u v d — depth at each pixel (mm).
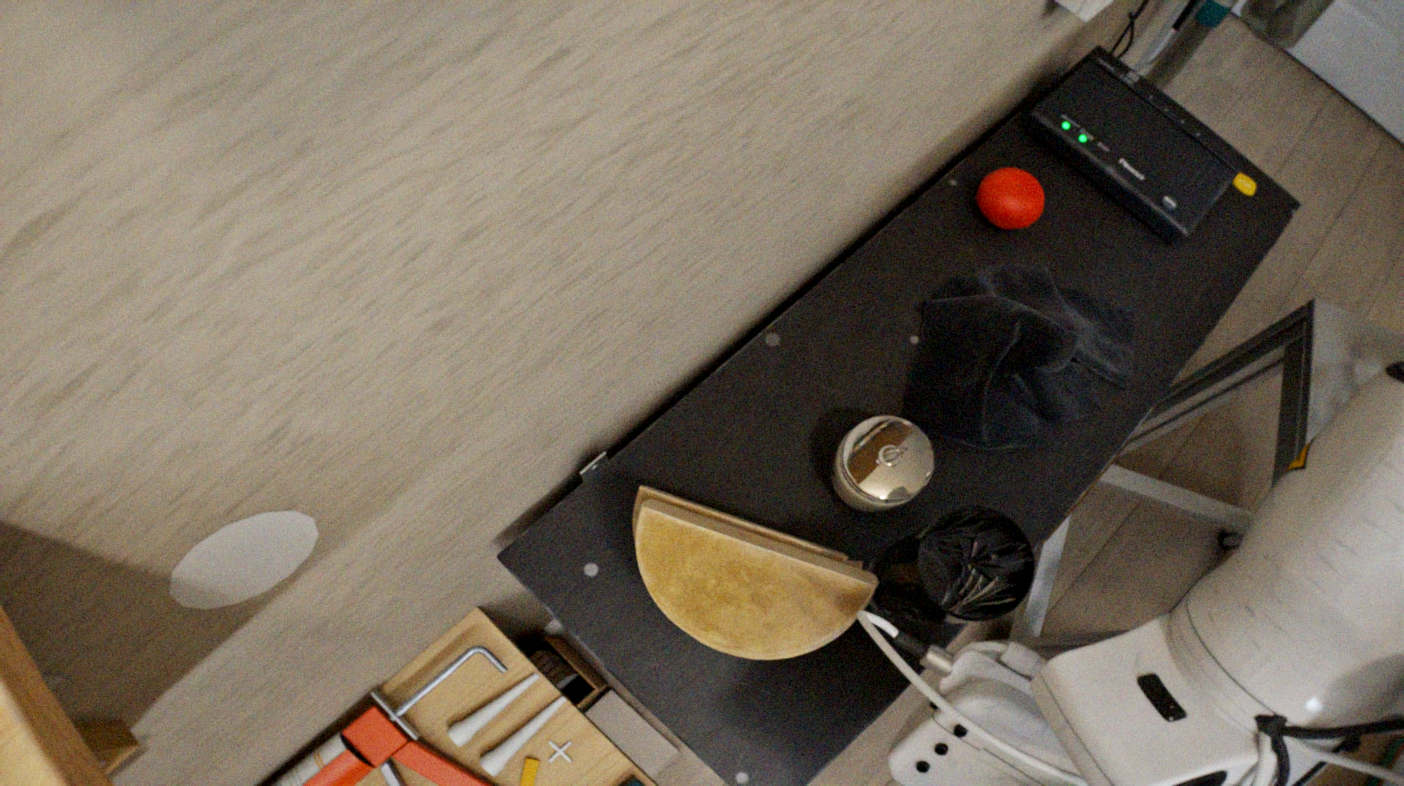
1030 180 665
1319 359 703
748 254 543
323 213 222
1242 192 732
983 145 737
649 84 296
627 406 612
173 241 186
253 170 190
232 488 291
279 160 194
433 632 713
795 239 597
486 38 216
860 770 1253
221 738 496
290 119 186
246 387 253
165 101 155
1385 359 706
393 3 182
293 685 527
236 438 270
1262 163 1734
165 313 201
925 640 576
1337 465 224
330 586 442
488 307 340
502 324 361
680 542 459
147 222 175
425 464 415
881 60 443
